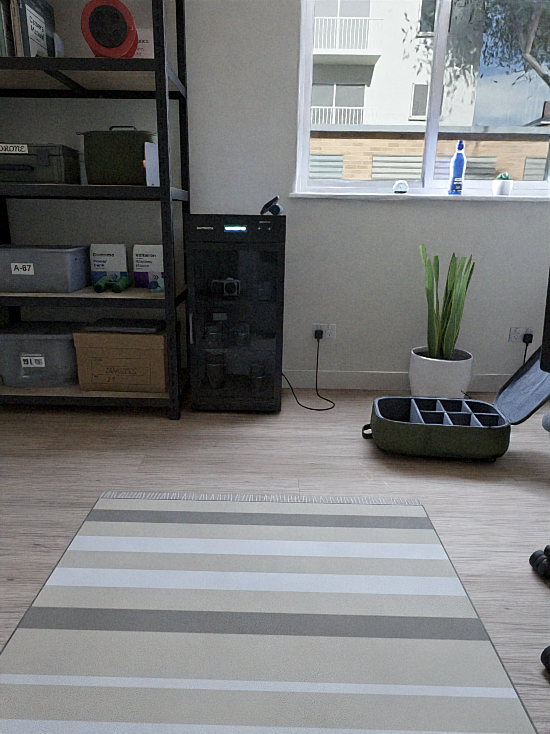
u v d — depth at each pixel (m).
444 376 2.210
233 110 2.224
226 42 2.148
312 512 1.483
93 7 1.783
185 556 1.283
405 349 2.524
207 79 2.190
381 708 0.893
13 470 1.709
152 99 2.217
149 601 1.131
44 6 2.004
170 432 2.028
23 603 1.128
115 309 2.491
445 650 1.015
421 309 2.464
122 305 2.014
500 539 1.381
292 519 1.447
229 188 2.318
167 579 1.201
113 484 1.631
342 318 2.484
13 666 0.964
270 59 2.164
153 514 1.460
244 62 2.169
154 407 2.289
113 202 2.345
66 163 1.959
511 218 2.334
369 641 1.034
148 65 1.766
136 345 2.118
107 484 1.630
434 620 1.091
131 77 1.980
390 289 2.439
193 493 1.580
